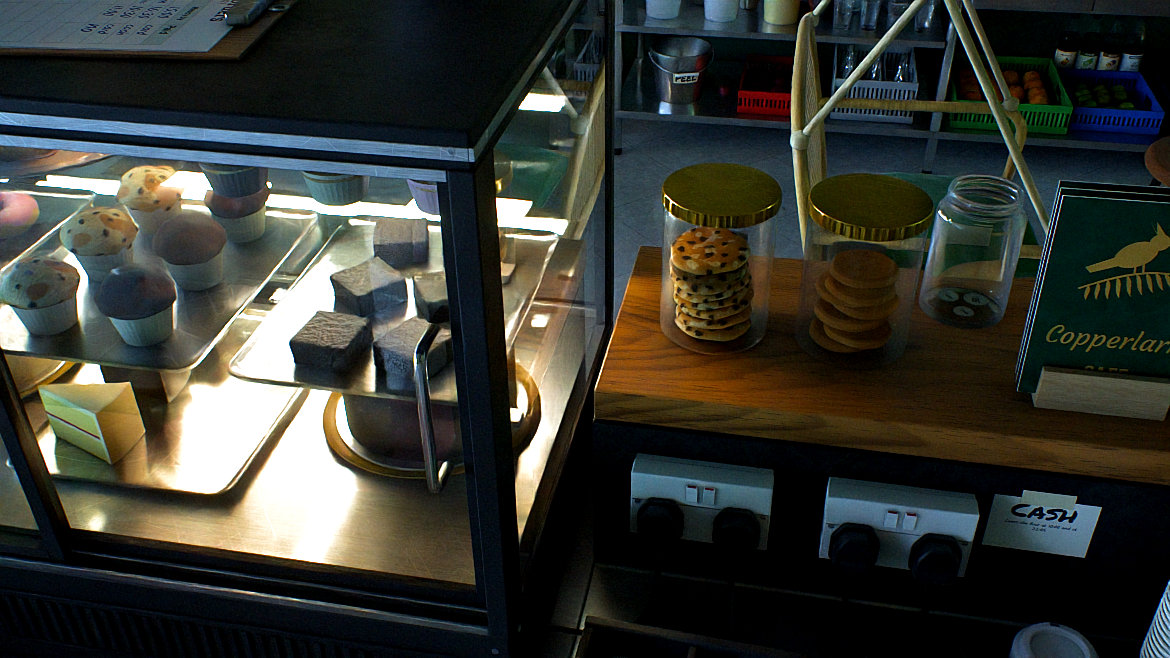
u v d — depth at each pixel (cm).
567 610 119.5
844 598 113.8
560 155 429.3
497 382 83.9
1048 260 102.0
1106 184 100.9
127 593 105.4
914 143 435.0
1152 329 103.2
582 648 103.3
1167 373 105.0
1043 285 103.3
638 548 122.4
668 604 120.0
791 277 129.6
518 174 415.4
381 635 101.4
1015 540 111.0
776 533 117.0
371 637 101.9
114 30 85.8
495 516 89.7
